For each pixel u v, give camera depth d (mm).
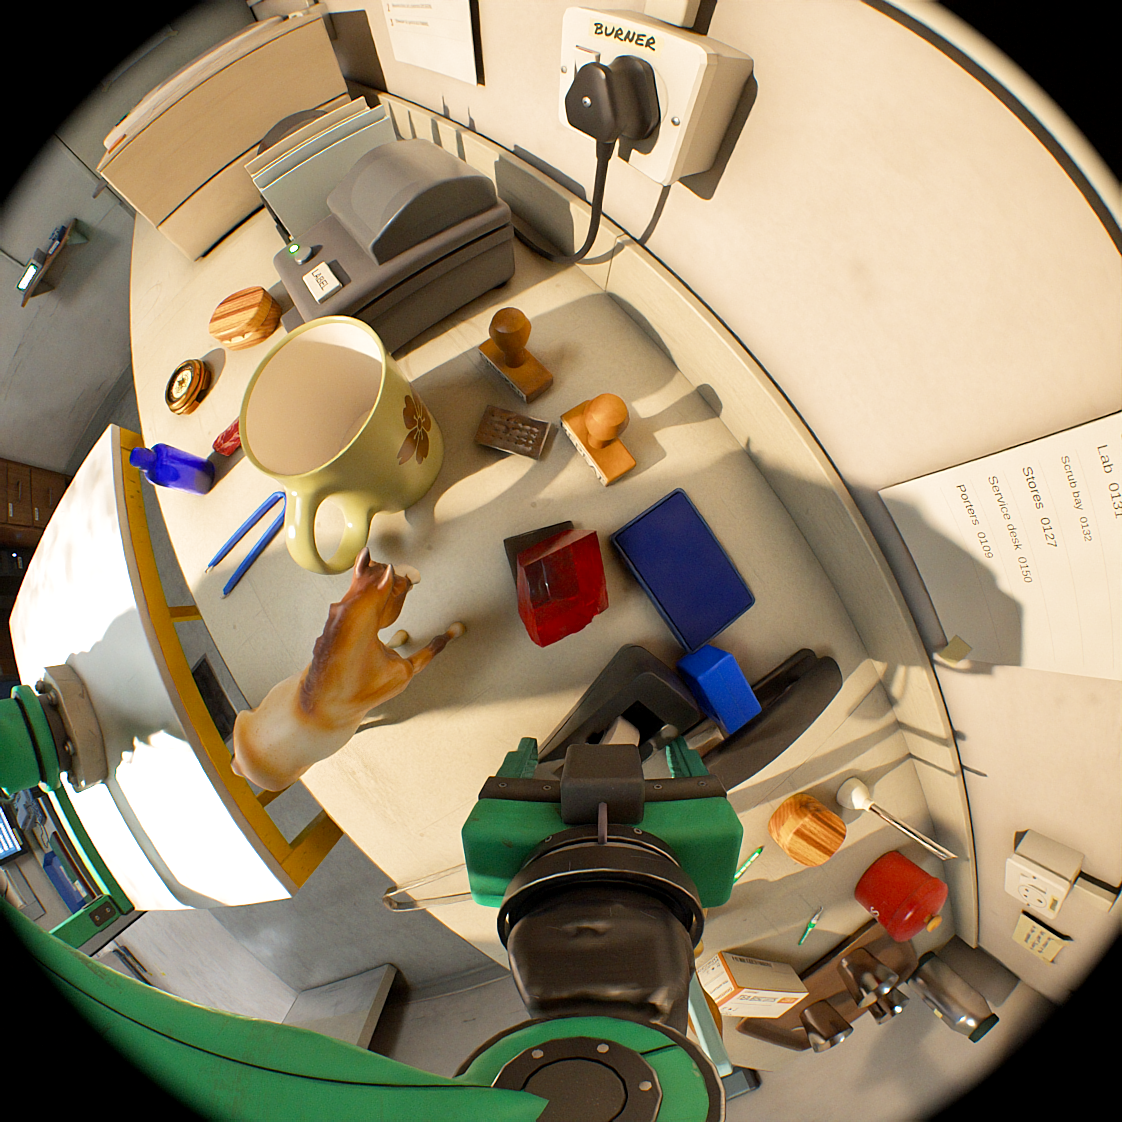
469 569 288
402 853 272
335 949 1052
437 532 288
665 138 116
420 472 256
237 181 227
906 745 298
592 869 93
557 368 298
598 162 143
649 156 132
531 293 301
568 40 83
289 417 211
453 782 278
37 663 218
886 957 279
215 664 1112
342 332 184
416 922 1093
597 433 232
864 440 199
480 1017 800
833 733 295
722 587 282
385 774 276
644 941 69
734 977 234
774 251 160
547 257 287
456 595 286
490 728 282
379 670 172
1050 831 109
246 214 282
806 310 173
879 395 168
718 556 283
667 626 292
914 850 293
